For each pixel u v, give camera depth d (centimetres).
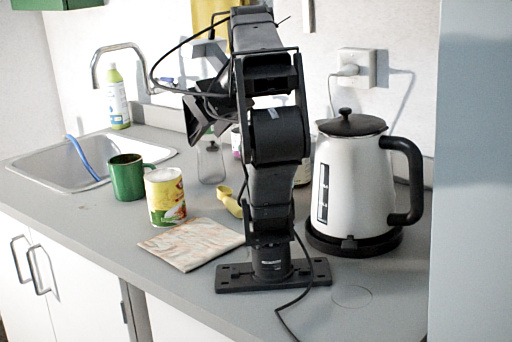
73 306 127.1
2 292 160.7
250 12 81.5
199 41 94.2
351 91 128.9
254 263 89.5
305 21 130.0
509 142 57.7
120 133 177.4
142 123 186.0
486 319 66.1
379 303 83.4
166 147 159.3
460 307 68.0
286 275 89.3
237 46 72.0
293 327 79.6
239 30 75.5
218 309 85.0
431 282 69.8
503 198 60.1
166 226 112.2
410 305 82.4
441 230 66.5
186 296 88.9
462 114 60.3
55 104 225.6
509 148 57.9
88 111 213.8
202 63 160.9
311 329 78.9
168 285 92.3
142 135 173.5
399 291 85.9
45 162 164.9
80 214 121.5
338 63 125.0
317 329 78.8
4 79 208.7
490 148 59.3
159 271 96.7
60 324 136.4
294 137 62.9
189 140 99.6
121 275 100.7
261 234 90.3
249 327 80.3
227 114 93.7
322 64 132.1
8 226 140.1
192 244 104.0
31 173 162.1
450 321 69.7
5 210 131.3
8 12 205.3
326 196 96.0
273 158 64.3
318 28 129.7
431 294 70.4
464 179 62.5
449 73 59.8
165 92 177.1
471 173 61.7
